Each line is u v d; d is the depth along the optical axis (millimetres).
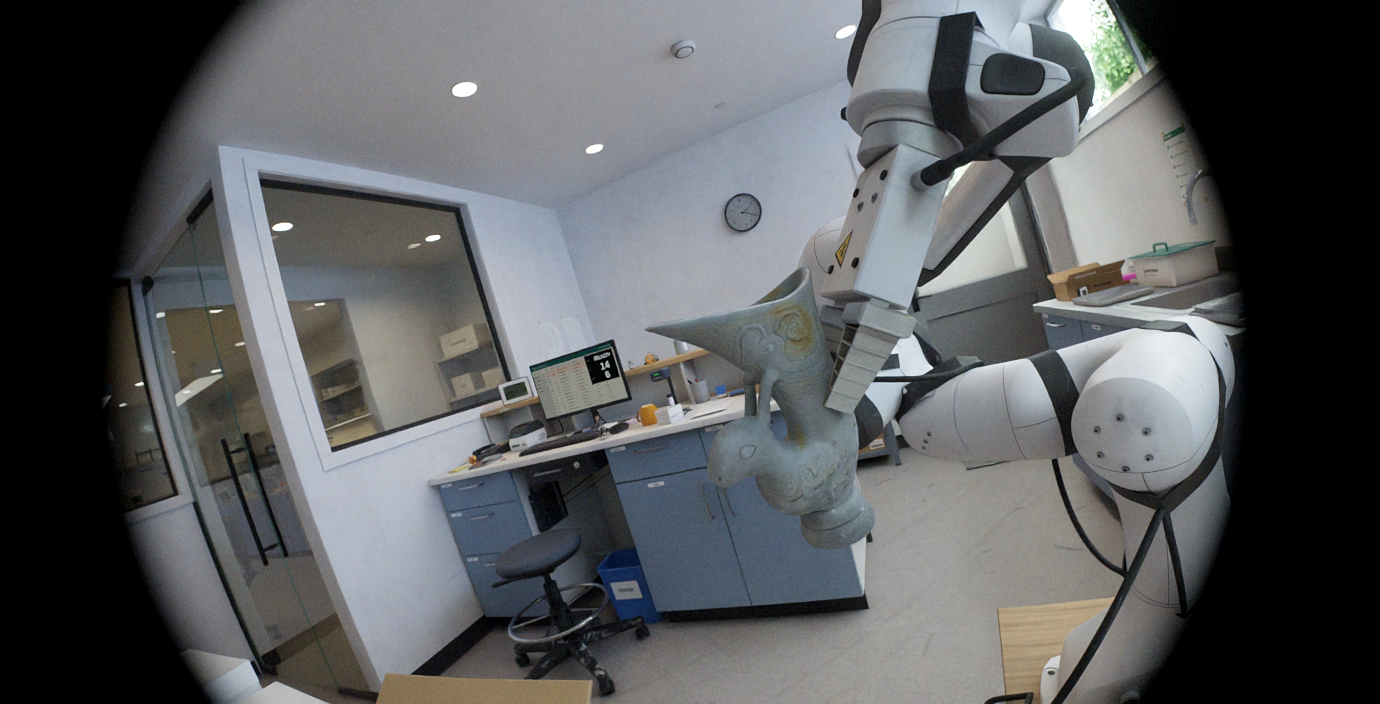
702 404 2238
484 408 2953
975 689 1287
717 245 3792
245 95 1640
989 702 511
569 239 4252
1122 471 335
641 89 2694
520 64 2137
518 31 1910
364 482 2173
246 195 1943
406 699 337
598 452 2183
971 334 3331
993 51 229
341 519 2029
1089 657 312
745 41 2482
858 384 273
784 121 3471
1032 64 217
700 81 2789
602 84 2523
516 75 2211
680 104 3011
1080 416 362
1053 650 543
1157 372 322
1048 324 1998
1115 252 2359
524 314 3535
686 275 3921
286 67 1605
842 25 2543
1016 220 3103
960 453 551
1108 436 336
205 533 2554
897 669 1482
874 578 2042
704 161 3726
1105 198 2292
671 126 3294
